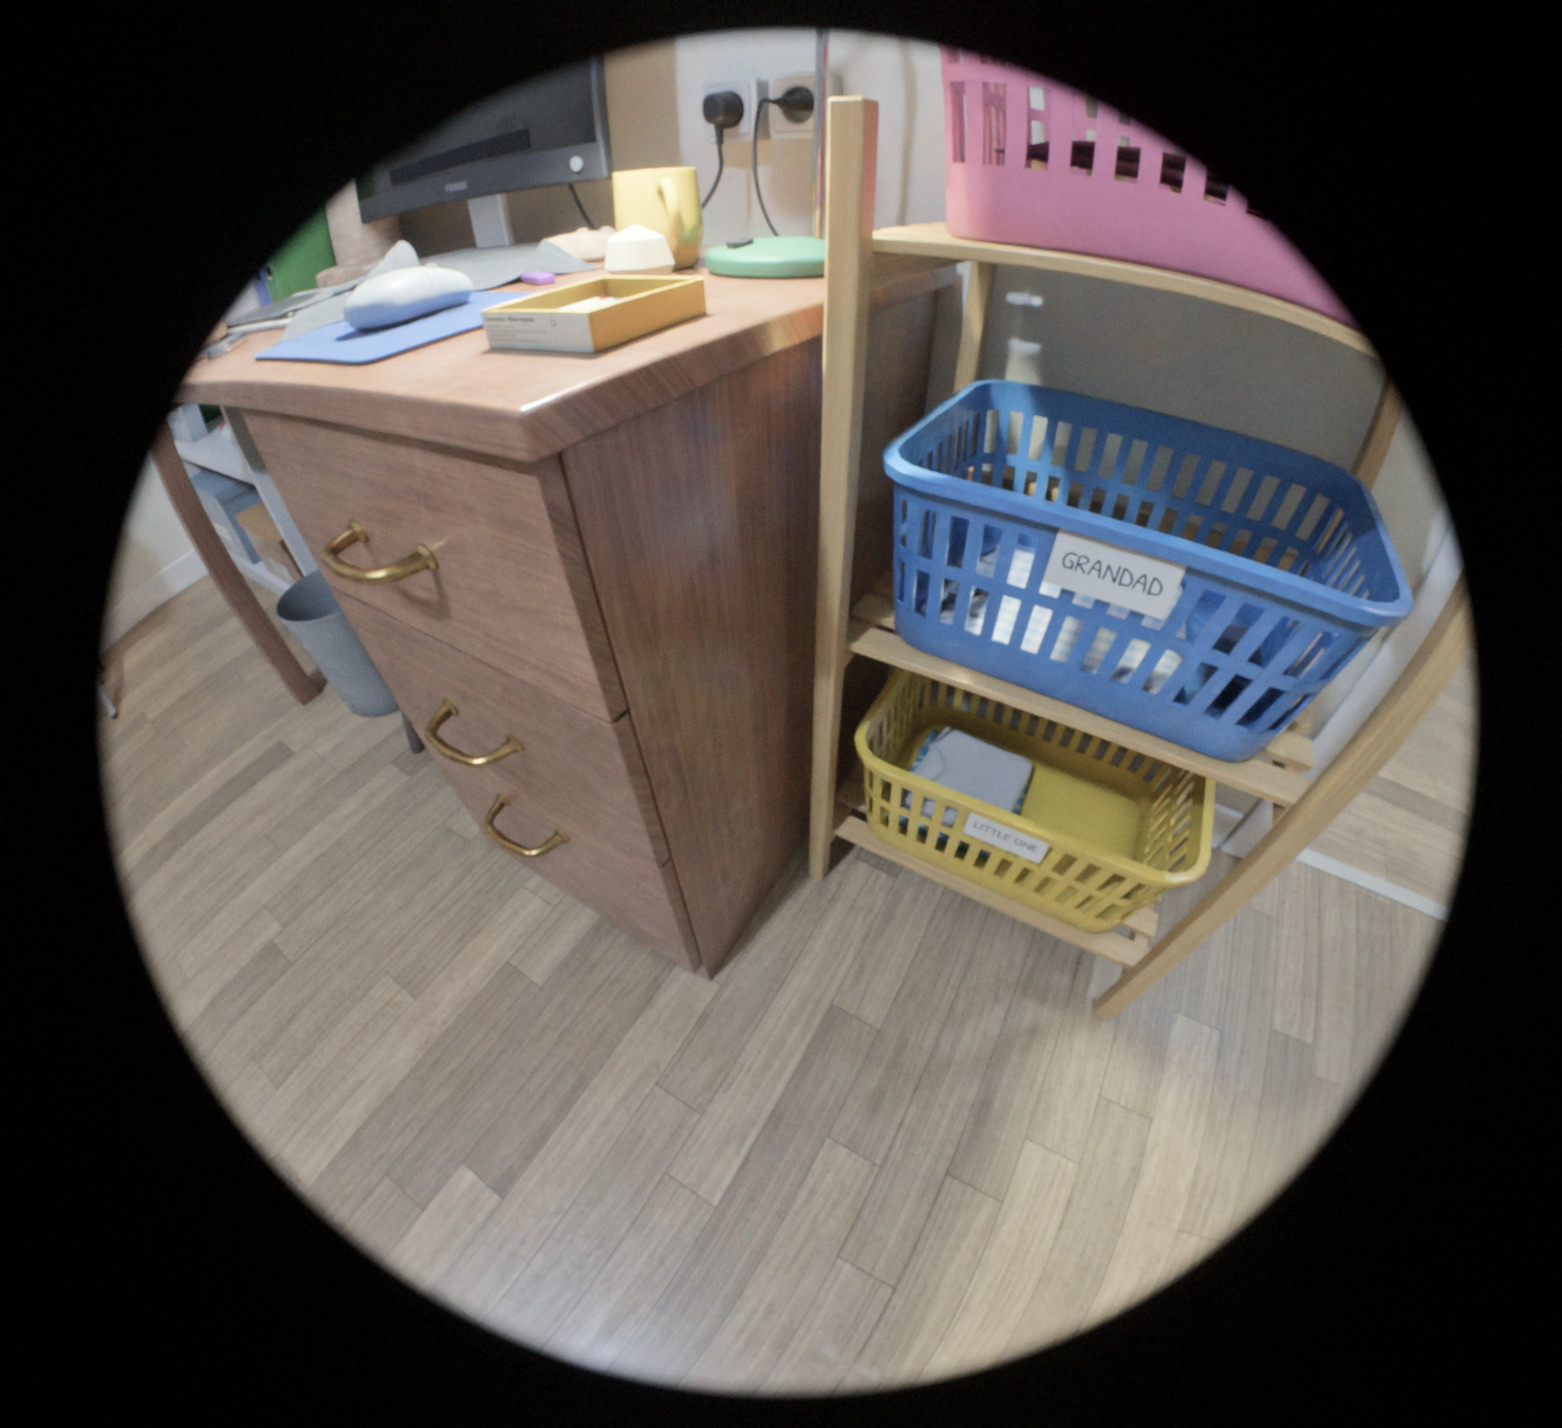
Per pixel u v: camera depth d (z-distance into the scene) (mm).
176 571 1526
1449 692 1186
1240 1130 633
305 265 810
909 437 502
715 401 376
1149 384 601
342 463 379
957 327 666
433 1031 742
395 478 354
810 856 868
